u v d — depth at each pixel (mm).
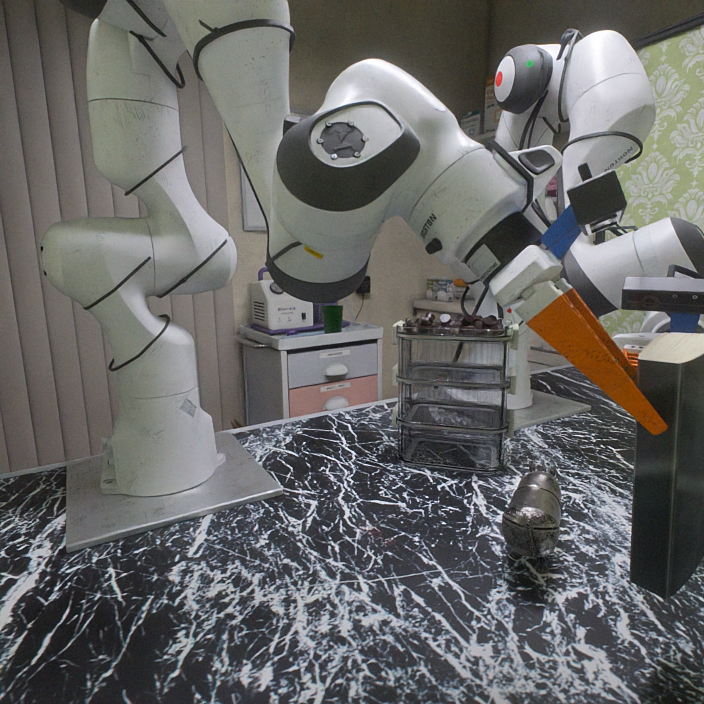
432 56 2193
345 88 395
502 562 546
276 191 367
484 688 389
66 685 397
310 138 342
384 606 481
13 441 1519
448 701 378
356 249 398
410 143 361
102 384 1625
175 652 429
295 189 345
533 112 814
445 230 381
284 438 925
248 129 478
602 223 343
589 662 412
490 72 2371
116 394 1656
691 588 499
